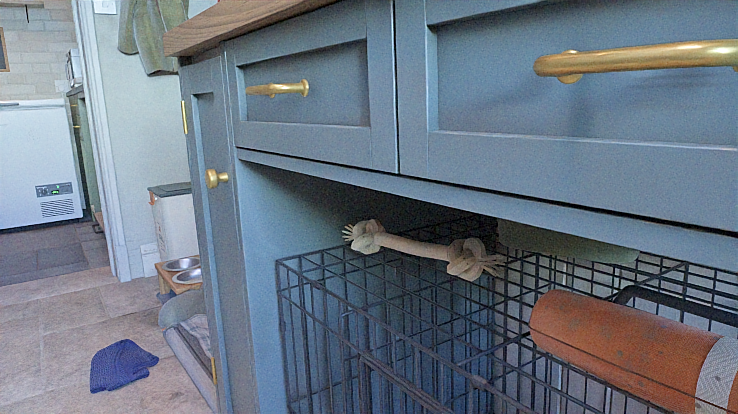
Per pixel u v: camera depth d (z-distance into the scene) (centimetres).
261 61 61.8
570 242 71.5
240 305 82.5
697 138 23.0
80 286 223.0
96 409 131.2
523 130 31.2
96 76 208.5
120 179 221.4
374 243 80.8
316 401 88.7
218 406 107.2
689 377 35.0
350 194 86.2
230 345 95.6
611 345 39.9
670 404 36.8
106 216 229.4
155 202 216.4
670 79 23.6
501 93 32.2
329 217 84.6
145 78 220.9
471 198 34.9
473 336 109.3
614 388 41.2
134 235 228.1
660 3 23.4
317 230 83.6
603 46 26.1
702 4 22.0
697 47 18.3
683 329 37.6
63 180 337.7
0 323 186.9
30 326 183.3
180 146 233.6
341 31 44.8
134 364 148.1
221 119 76.3
